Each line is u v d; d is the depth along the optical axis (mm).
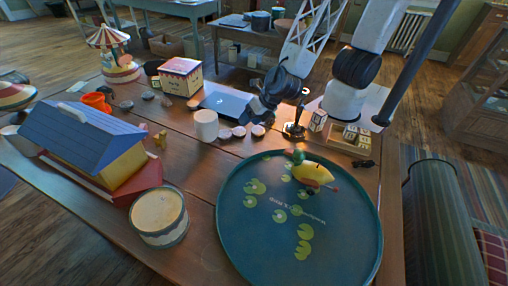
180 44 3126
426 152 1884
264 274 471
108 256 1166
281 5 3756
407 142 1979
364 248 520
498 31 1833
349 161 739
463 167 1769
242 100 941
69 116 542
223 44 3610
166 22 4421
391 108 940
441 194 759
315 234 542
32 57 2942
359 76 851
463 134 1940
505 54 2937
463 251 608
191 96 973
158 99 968
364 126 985
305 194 629
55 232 1247
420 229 719
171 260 487
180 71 898
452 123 2006
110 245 1208
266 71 2482
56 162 635
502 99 1883
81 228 1270
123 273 1110
